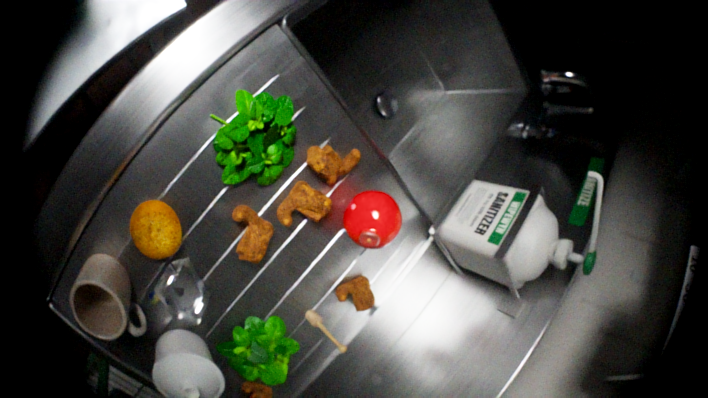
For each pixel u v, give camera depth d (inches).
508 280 18.62
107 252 11.76
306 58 16.29
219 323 15.90
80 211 10.28
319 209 17.15
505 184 28.24
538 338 16.86
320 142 17.82
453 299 23.60
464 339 20.42
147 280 13.24
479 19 25.84
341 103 17.94
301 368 19.58
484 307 21.38
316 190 17.39
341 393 21.43
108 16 9.08
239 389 17.03
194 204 14.41
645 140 20.67
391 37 32.41
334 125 18.12
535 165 27.71
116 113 10.88
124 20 9.70
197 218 14.60
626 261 16.33
